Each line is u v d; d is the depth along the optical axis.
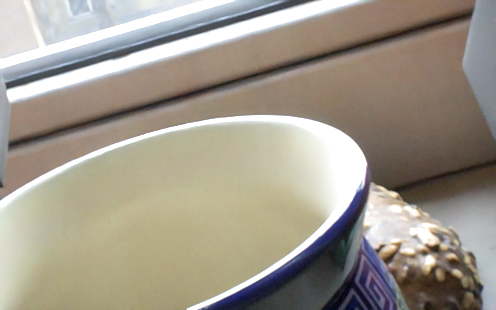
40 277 0.176
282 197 0.177
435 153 0.333
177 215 0.191
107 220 0.187
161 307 0.203
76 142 0.329
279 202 0.178
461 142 0.332
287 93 0.325
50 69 0.345
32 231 0.178
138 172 0.190
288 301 0.119
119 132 0.328
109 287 0.195
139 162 0.190
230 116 0.327
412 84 0.326
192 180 0.188
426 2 0.323
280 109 0.327
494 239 0.282
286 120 0.175
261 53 0.327
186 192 0.189
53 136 0.333
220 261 0.200
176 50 0.329
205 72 0.329
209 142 0.187
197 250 0.198
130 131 0.328
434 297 0.234
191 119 0.327
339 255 0.126
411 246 0.245
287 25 0.325
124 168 0.190
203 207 0.190
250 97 0.325
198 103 0.326
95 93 0.330
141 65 0.328
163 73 0.328
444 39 0.321
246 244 0.195
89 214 0.186
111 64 0.337
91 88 0.329
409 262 0.240
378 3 0.323
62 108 0.331
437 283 0.236
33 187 0.182
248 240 0.194
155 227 0.192
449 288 0.236
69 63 0.345
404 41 0.322
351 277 0.137
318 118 0.328
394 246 0.244
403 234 0.250
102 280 0.193
